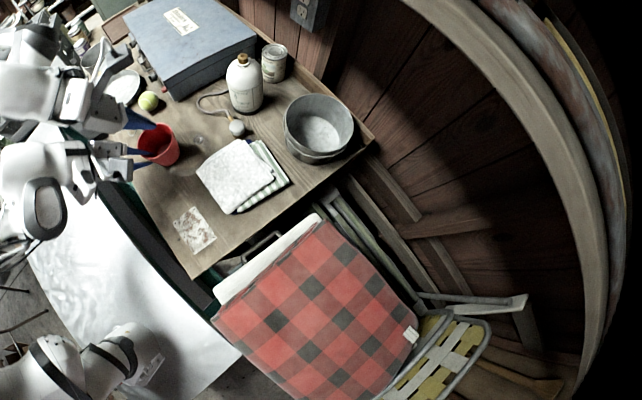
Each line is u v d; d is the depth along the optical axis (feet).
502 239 1.551
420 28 1.166
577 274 0.785
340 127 2.076
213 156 1.976
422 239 2.552
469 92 1.182
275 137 2.161
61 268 1.871
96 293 1.852
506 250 1.549
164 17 2.031
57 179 0.969
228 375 3.853
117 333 1.580
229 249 1.913
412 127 1.878
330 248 1.681
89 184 1.104
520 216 1.047
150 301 1.883
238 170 1.924
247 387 3.806
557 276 1.017
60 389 0.623
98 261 1.929
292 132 2.174
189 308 1.894
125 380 1.422
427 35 1.164
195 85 2.128
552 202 0.771
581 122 0.169
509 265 1.572
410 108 1.758
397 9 1.190
